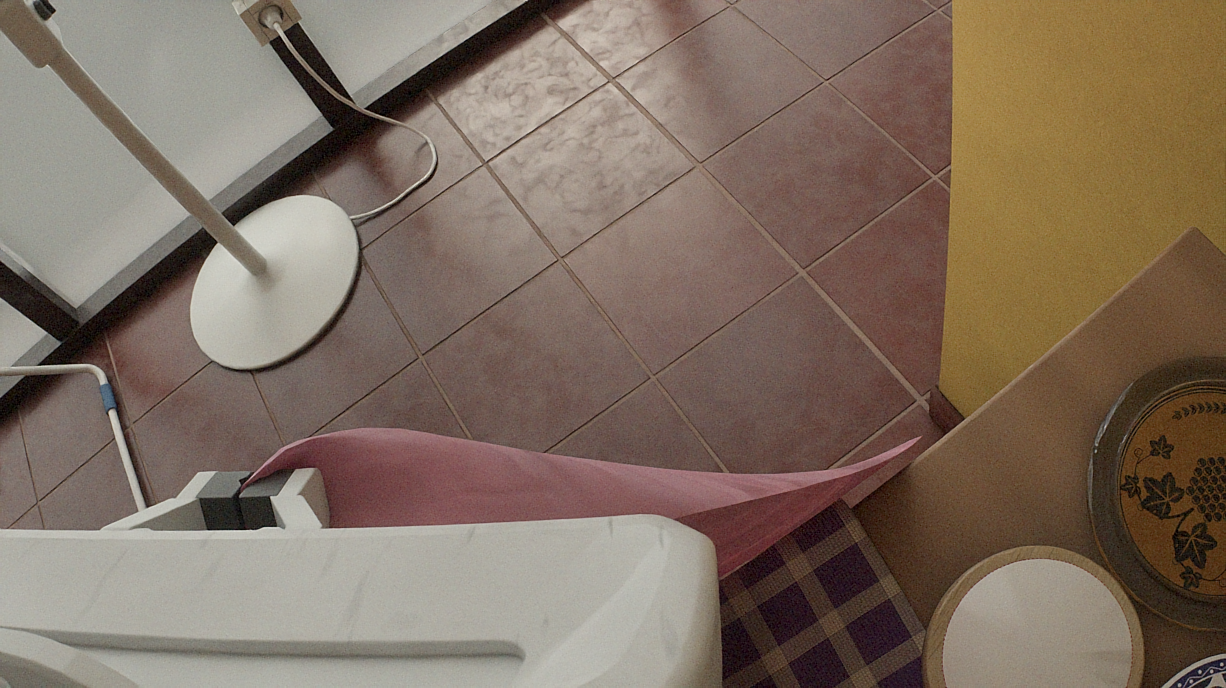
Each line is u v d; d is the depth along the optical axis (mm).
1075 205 641
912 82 1478
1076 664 363
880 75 1499
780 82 1542
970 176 762
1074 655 365
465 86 1722
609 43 1679
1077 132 584
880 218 1384
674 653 121
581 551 157
